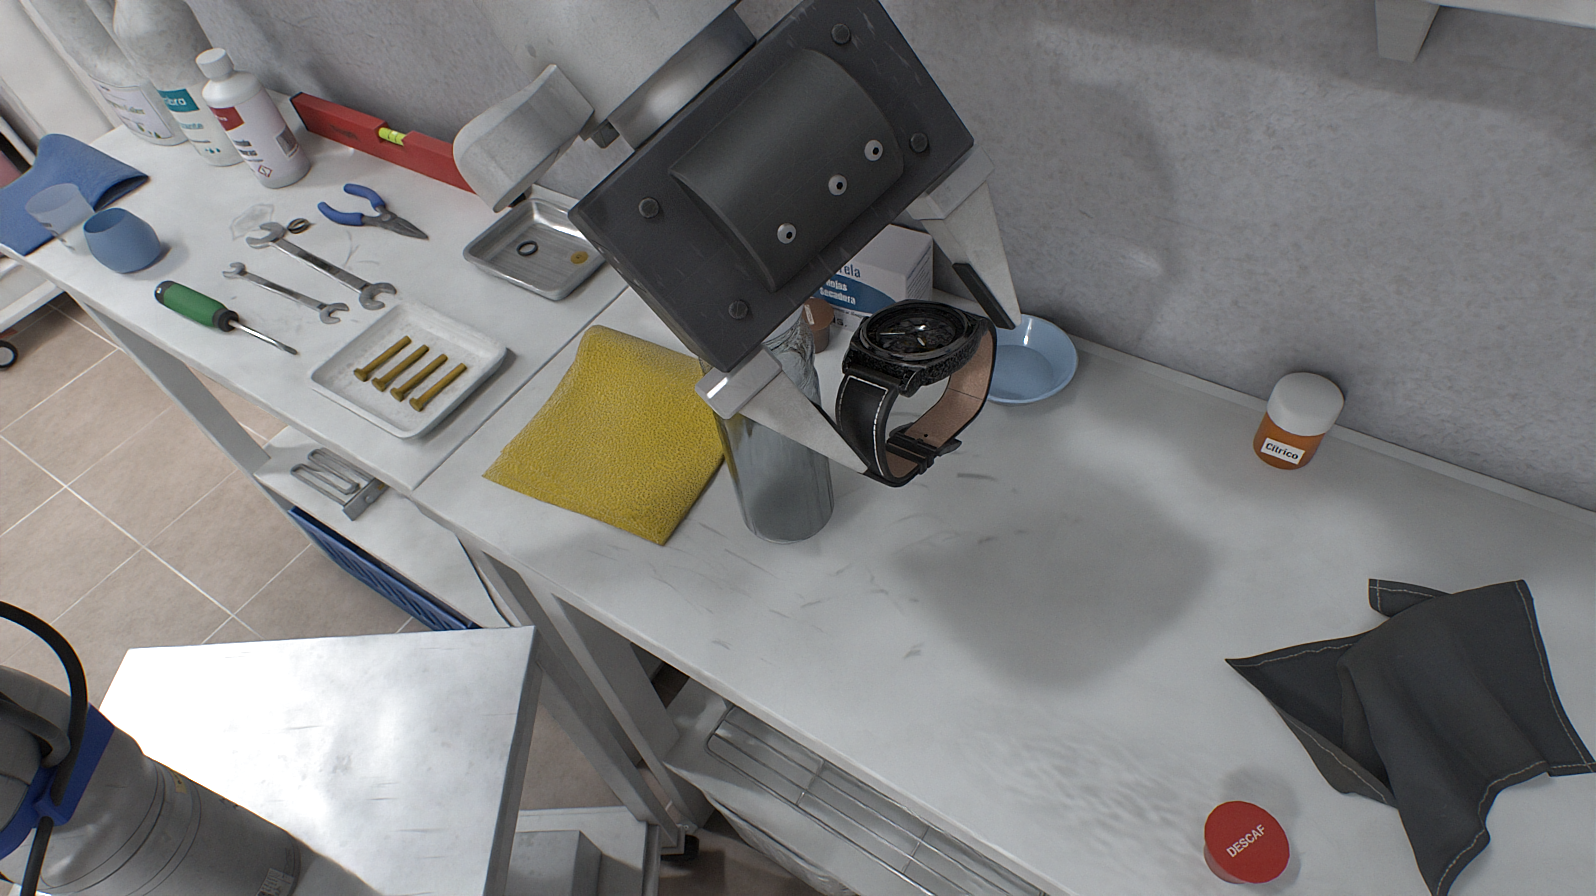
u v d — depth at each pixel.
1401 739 0.527
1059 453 0.716
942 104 0.296
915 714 0.598
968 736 0.585
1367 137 0.548
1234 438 0.707
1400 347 0.632
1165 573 0.642
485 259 1.016
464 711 0.812
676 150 0.276
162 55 1.090
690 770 1.202
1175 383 0.747
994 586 0.650
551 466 0.752
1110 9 0.579
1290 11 0.523
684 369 0.781
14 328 2.436
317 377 0.914
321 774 0.789
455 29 0.977
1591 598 0.599
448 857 0.734
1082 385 0.756
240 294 1.032
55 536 1.967
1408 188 0.556
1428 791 0.510
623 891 1.194
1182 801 0.548
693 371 0.780
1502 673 0.555
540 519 0.729
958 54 0.662
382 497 1.546
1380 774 0.541
